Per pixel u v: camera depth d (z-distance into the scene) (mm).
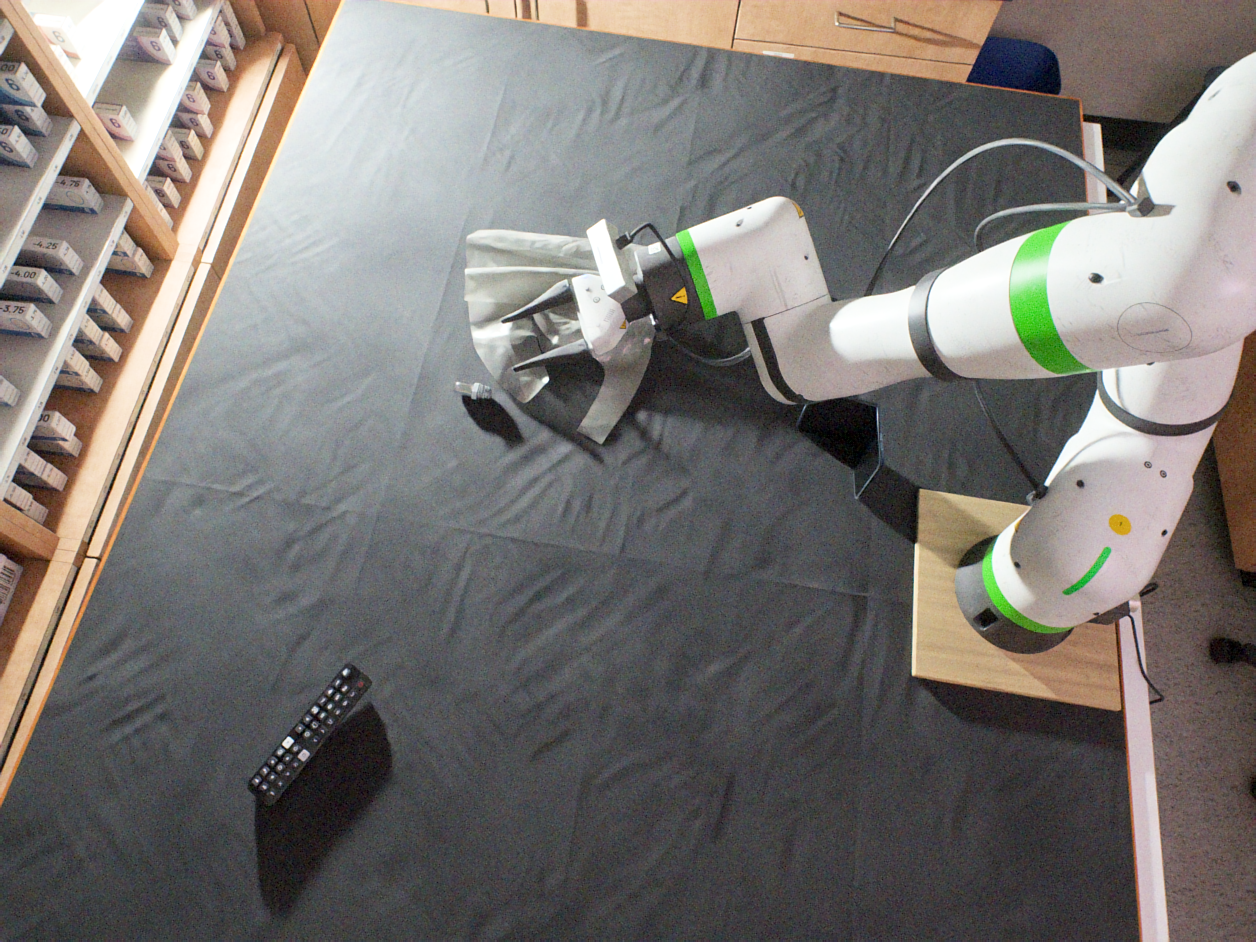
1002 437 1018
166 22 1495
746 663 1119
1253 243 604
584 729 1080
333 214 1390
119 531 1165
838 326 921
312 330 1301
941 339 800
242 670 1096
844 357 916
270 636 1114
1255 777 1852
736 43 1728
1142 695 1122
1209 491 2123
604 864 1018
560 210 1408
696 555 1177
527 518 1191
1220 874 1772
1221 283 604
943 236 1411
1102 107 2458
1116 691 1108
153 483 1194
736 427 1258
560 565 1165
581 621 1135
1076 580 931
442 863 1013
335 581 1146
